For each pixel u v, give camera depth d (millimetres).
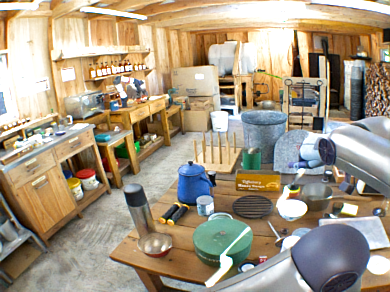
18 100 1878
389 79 2461
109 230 1835
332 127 3991
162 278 1313
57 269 1302
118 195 2407
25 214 1382
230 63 5546
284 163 1292
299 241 206
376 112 3123
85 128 2019
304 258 177
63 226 1852
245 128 1420
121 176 2718
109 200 2313
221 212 975
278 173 1083
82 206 2015
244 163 1279
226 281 230
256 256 699
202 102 4389
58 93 2299
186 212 996
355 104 4075
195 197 1020
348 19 2901
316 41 5321
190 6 2625
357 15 2380
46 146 1601
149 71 3908
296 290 162
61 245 1588
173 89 3861
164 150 3577
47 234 1559
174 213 993
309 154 446
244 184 1102
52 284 1135
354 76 3869
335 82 5594
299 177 1232
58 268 1315
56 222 1677
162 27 4517
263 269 205
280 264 194
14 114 1837
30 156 1447
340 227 187
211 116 4133
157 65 4463
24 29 1720
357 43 4924
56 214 1690
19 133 1817
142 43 3949
